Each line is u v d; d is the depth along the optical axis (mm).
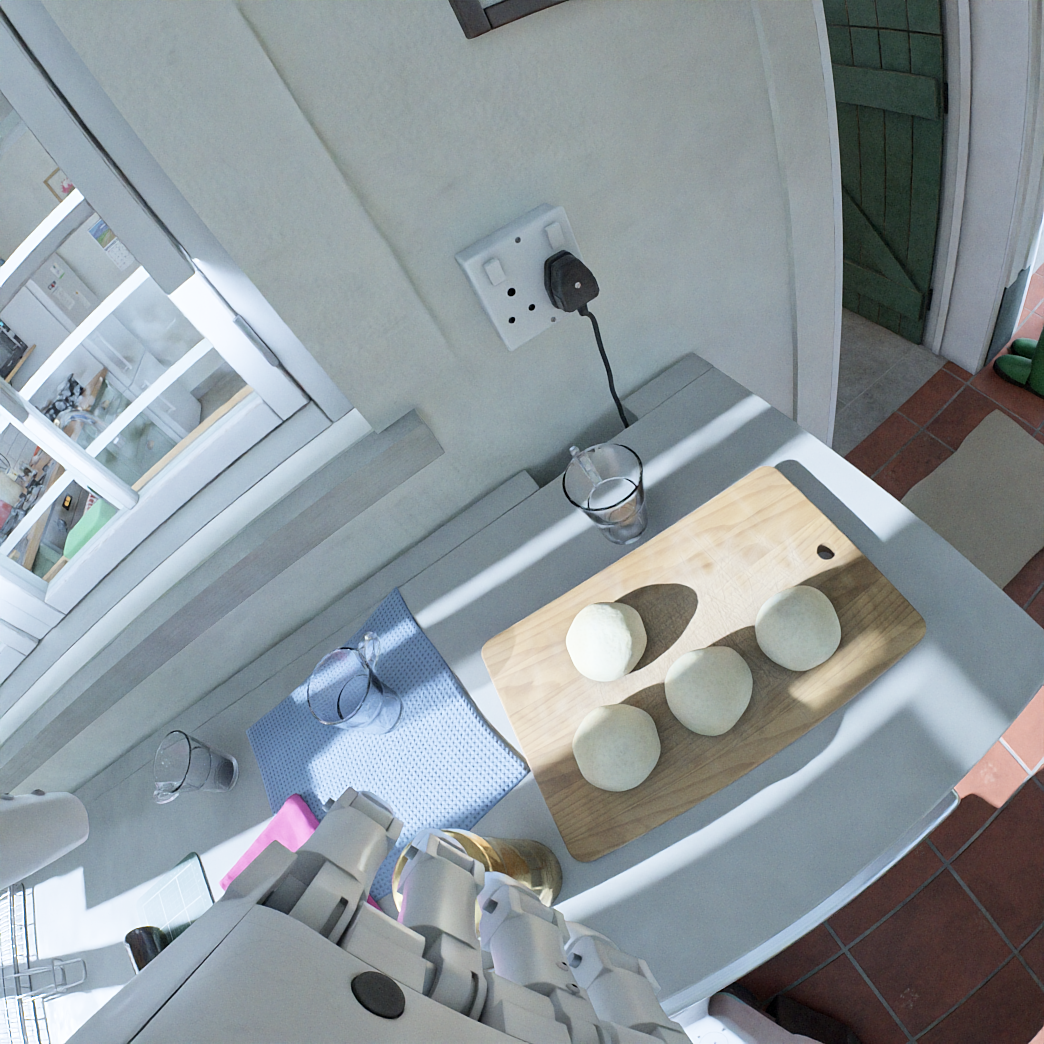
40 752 545
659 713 438
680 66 453
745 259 668
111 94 257
